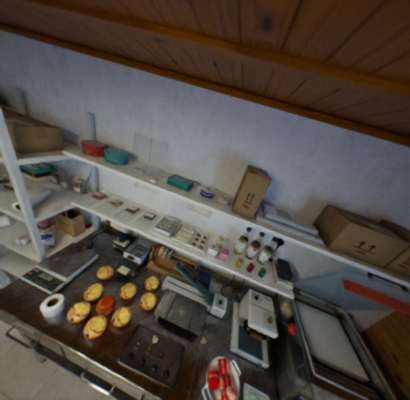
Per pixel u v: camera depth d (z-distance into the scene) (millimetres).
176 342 778
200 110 786
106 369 648
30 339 974
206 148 853
